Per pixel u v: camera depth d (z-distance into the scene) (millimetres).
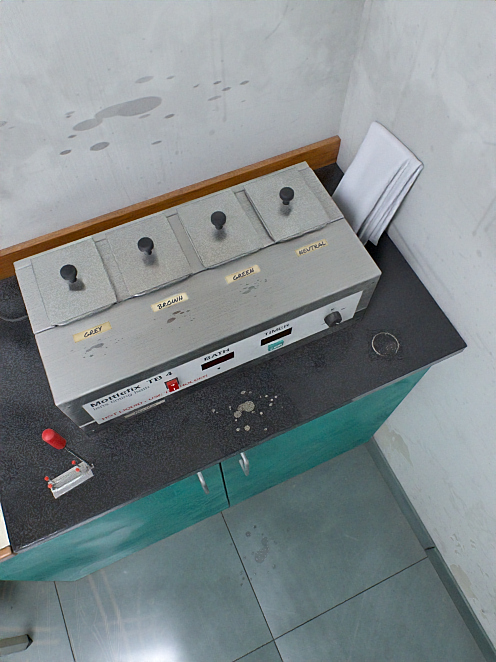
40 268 837
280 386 952
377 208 1001
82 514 849
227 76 900
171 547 1638
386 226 1112
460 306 971
